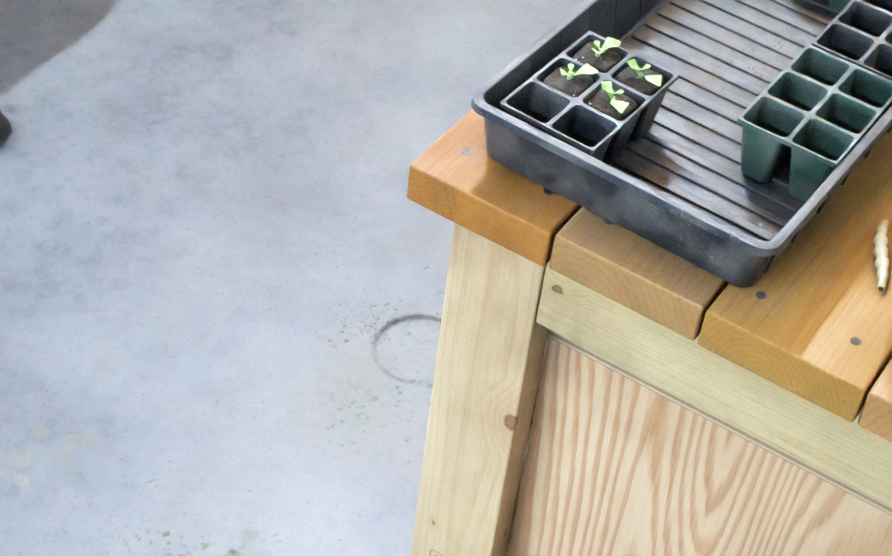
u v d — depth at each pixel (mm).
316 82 2898
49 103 2793
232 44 2951
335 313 2516
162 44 2932
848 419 1321
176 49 2926
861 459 1372
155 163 2714
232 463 2299
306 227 2641
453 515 1714
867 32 1566
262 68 2911
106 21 2963
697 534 1587
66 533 2193
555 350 1555
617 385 1535
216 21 2993
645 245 1389
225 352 2441
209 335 2461
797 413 1383
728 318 1337
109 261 2549
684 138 1489
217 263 2567
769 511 1517
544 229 1391
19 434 2300
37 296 2484
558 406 1595
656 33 1596
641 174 1445
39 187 2649
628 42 1582
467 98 2906
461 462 1659
